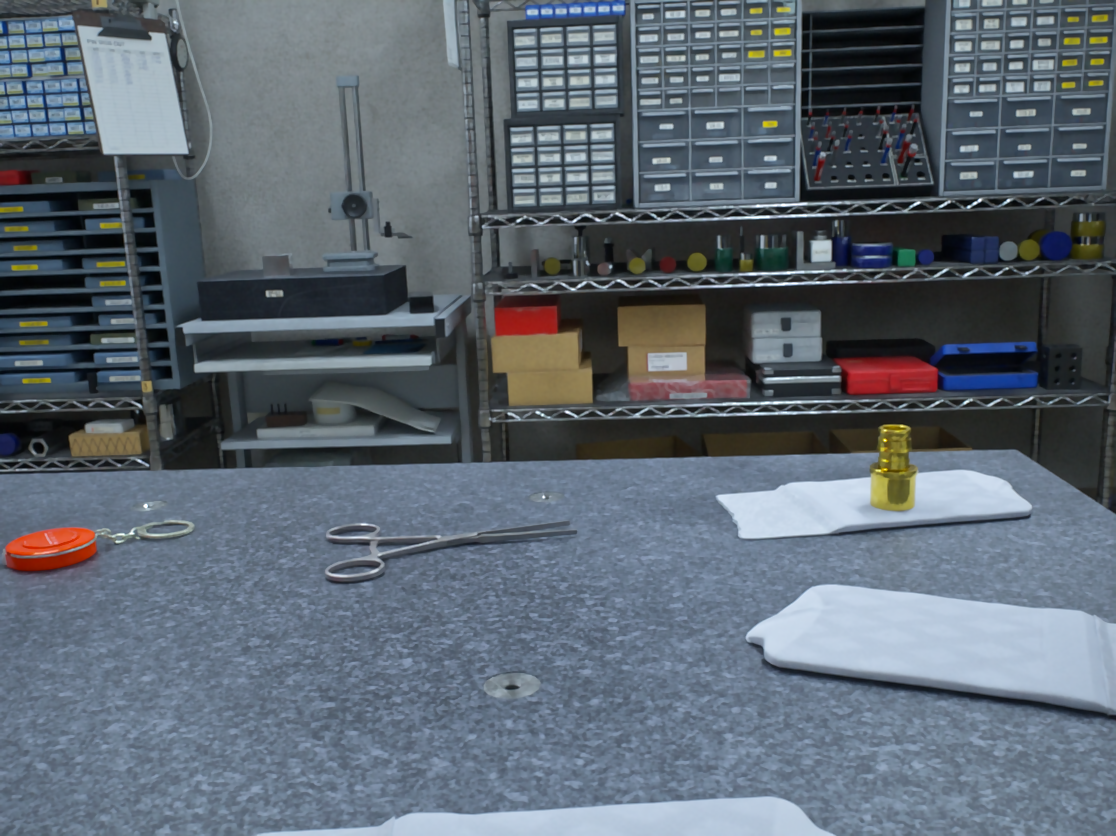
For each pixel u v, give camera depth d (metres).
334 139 3.058
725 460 0.662
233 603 0.461
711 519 0.549
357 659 0.402
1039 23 2.368
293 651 0.411
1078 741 0.325
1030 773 0.309
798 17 2.363
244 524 0.572
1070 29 2.369
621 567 0.486
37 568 0.511
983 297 3.065
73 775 0.328
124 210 2.504
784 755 0.324
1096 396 2.494
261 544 0.538
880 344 2.830
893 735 0.333
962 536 0.509
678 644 0.404
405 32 2.984
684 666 0.385
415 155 3.056
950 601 0.420
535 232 3.088
